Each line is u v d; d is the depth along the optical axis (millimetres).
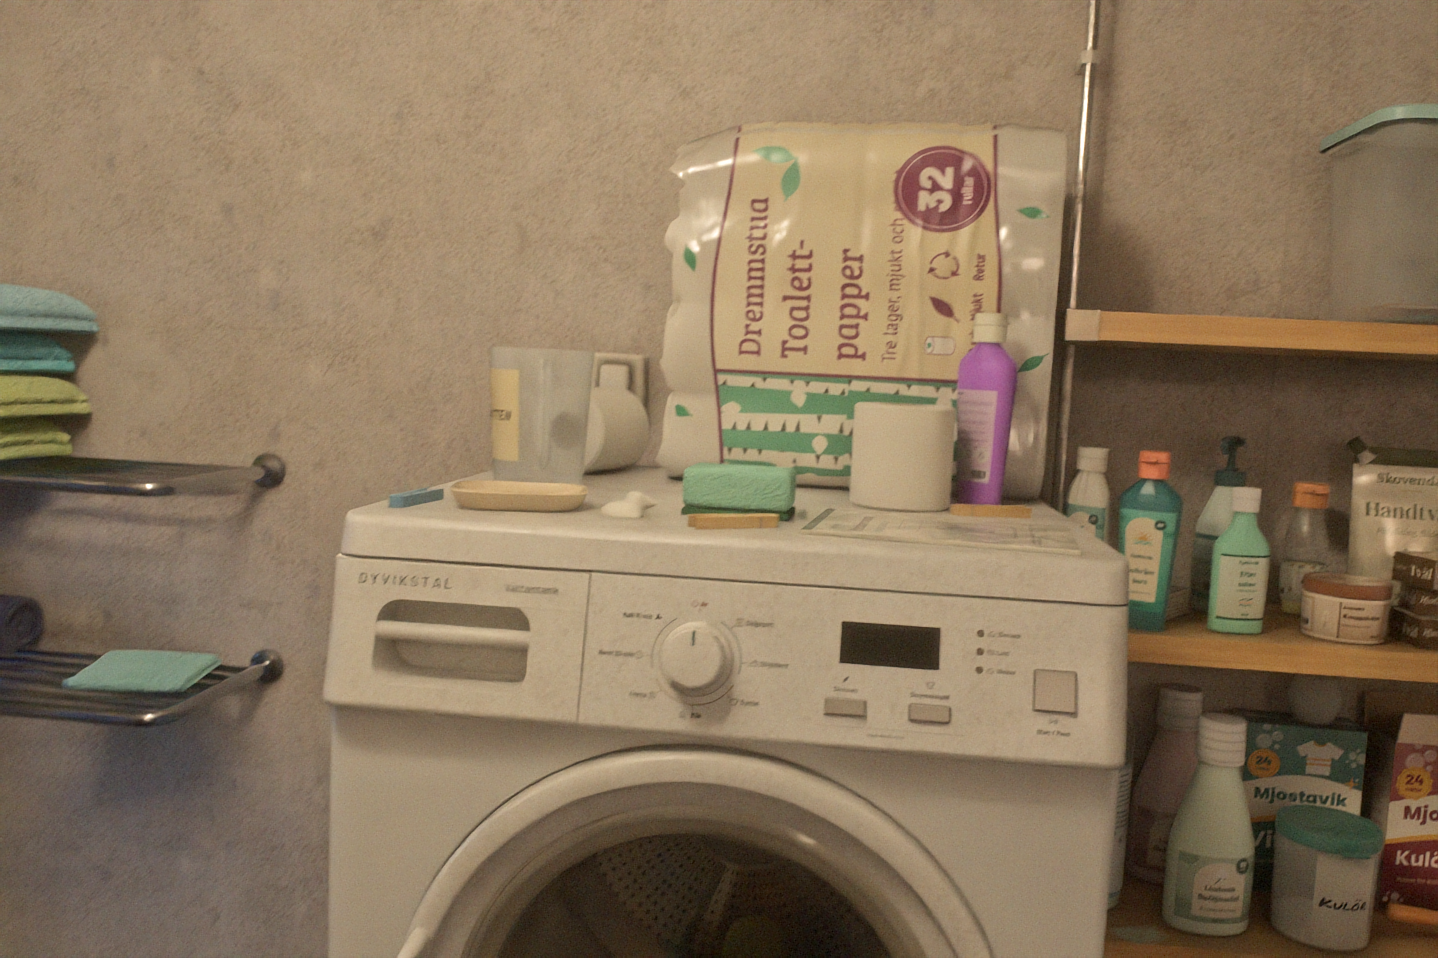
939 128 1187
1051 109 1407
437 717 883
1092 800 833
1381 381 1393
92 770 1632
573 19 1461
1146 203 1404
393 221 1511
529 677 861
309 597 1572
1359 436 1401
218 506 1575
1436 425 1390
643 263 1480
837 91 1433
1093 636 827
